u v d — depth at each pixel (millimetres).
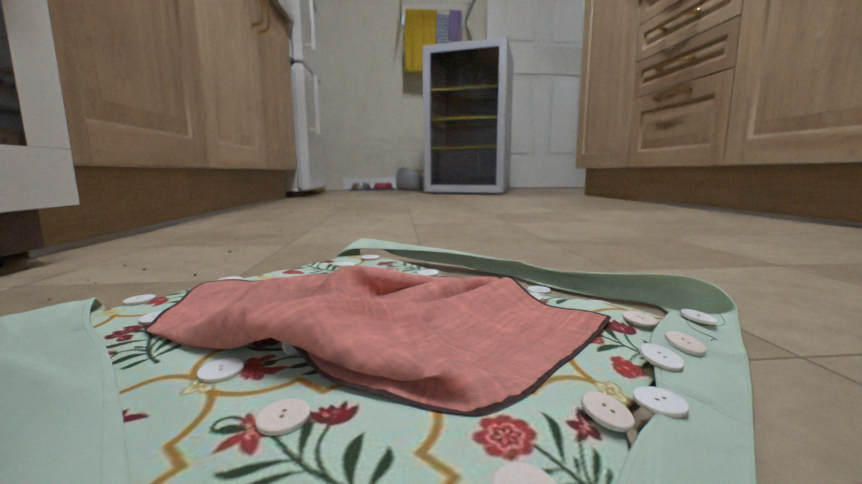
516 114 2988
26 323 281
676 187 1469
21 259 611
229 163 1216
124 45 755
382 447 167
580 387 213
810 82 929
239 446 169
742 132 1113
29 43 521
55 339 248
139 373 234
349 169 3094
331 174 3089
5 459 150
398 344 242
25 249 571
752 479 163
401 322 266
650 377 236
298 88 1984
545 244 710
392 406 196
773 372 256
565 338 271
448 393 202
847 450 185
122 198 830
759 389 236
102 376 193
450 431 177
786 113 988
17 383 209
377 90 3009
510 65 2309
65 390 184
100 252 662
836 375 252
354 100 3008
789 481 166
